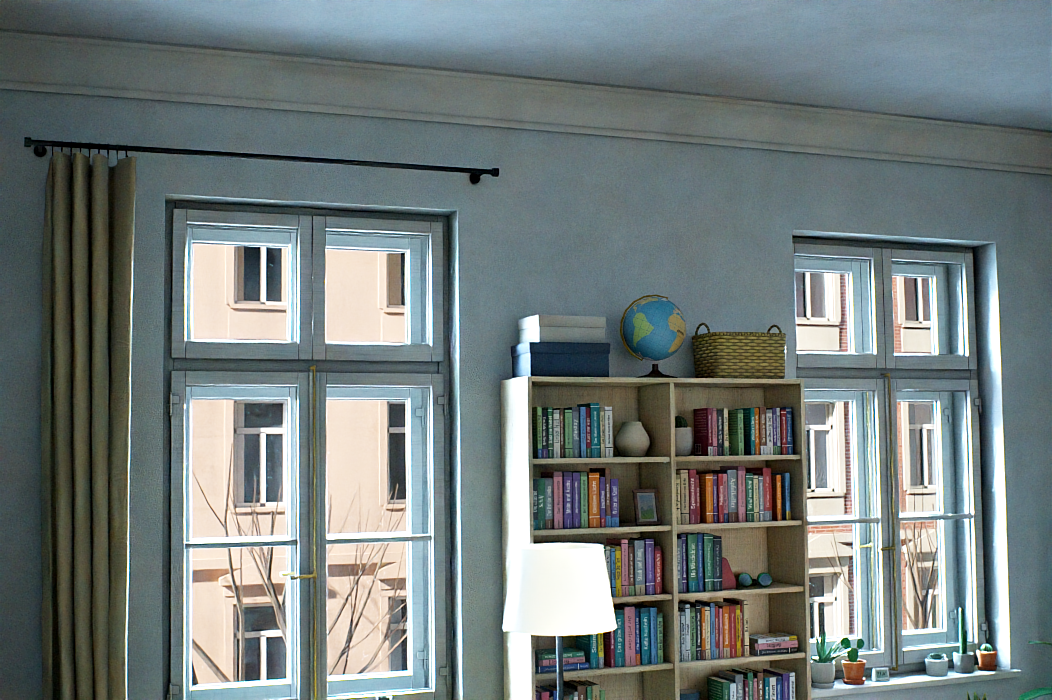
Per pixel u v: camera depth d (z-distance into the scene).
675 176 5.418
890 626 5.779
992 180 6.020
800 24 4.423
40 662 4.400
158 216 4.652
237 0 4.116
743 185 5.532
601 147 5.305
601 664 4.852
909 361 5.918
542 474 4.940
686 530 5.284
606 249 5.279
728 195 5.502
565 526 4.835
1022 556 5.927
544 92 5.140
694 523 5.029
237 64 4.707
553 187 5.215
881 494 5.811
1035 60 4.844
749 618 5.359
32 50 4.466
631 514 5.201
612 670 4.832
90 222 4.505
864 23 4.415
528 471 4.757
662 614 4.958
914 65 4.907
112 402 4.399
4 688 4.352
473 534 4.990
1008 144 5.999
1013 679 5.860
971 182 5.975
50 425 4.322
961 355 6.030
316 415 4.873
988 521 6.015
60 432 4.273
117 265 4.427
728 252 5.482
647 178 5.370
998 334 5.974
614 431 5.201
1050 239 6.121
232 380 4.782
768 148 5.576
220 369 4.804
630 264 5.313
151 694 4.523
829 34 4.532
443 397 5.060
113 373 4.407
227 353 4.783
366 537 4.925
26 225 4.487
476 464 5.015
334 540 4.880
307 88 4.849
